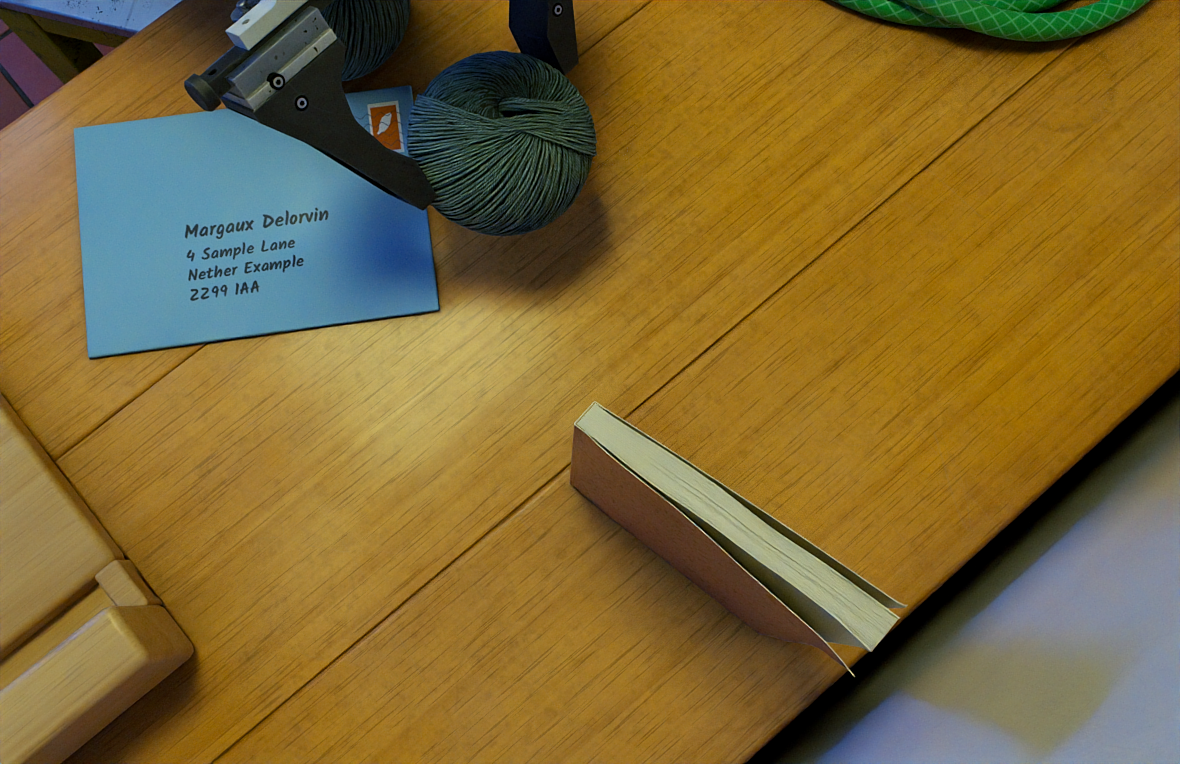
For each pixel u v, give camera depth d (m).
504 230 0.456
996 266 0.527
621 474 0.344
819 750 0.499
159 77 0.540
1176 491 0.445
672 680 0.488
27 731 0.421
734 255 0.526
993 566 0.551
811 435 0.510
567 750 0.482
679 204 0.531
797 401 0.513
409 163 0.433
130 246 0.520
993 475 0.507
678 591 0.495
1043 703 0.361
